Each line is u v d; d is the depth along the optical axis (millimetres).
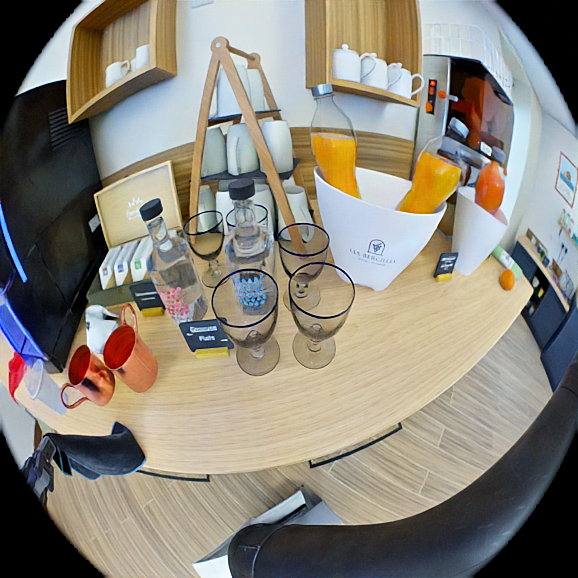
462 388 1009
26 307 142
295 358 349
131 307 317
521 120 601
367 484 743
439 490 581
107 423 220
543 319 875
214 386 310
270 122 372
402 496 640
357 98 577
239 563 93
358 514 625
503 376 936
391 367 324
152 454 210
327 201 352
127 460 172
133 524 391
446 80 378
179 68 390
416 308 412
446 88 399
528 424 489
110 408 243
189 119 514
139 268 452
